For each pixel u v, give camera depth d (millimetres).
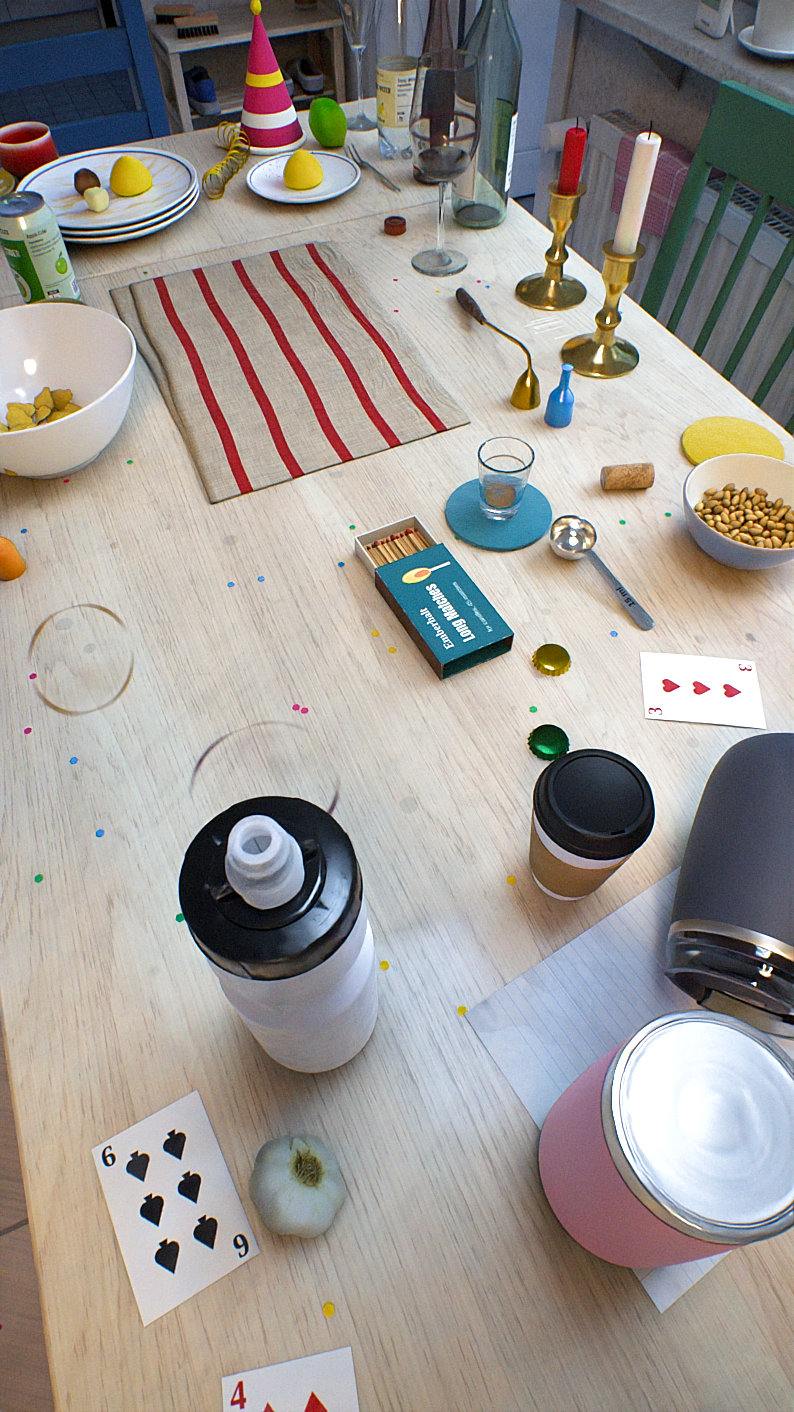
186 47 2252
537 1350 364
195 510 699
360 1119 421
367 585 643
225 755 553
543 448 738
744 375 1282
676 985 439
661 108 1369
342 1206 398
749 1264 381
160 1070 437
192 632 618
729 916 392
